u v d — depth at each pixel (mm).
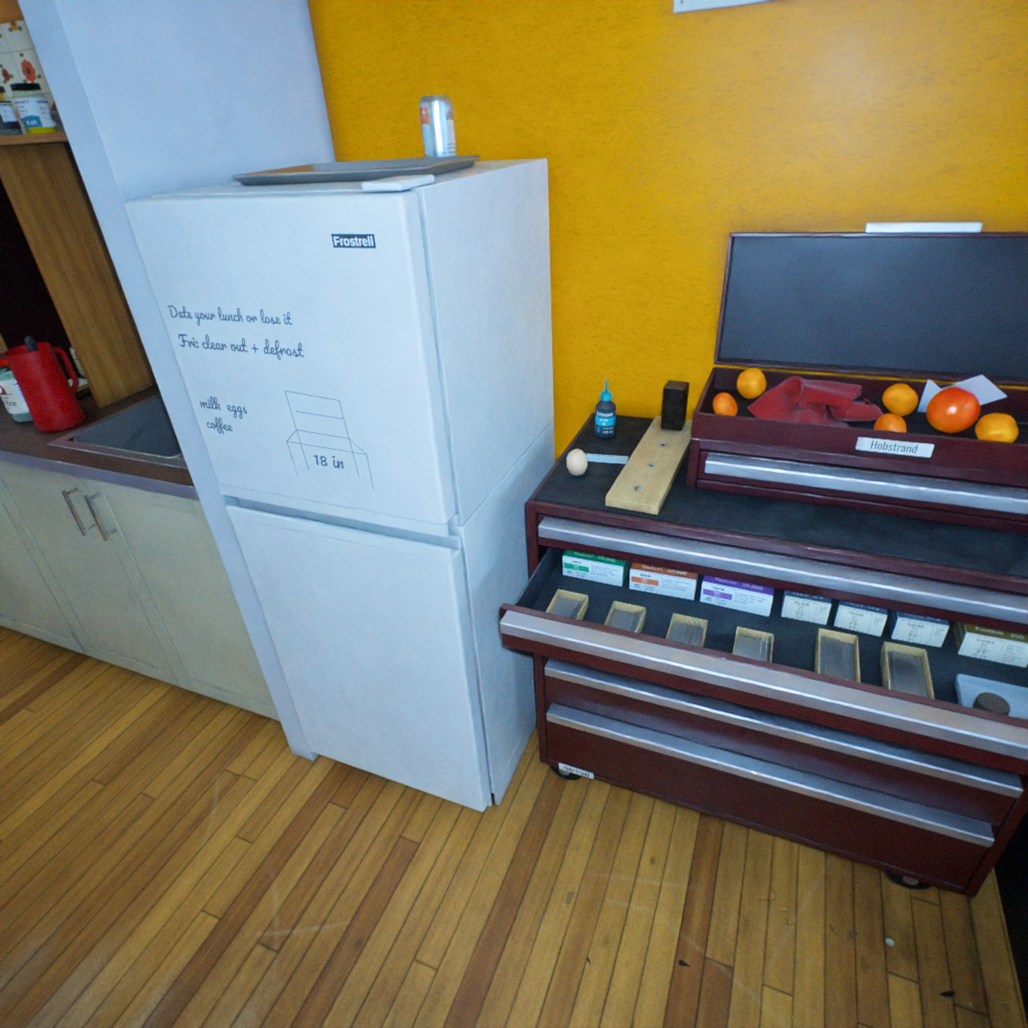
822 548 1071
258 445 1234
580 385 1620
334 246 949
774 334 1346
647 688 1358
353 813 1726
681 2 1155
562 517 1248
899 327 1255
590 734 1535
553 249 1474
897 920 1424
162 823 1736
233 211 987
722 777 1435
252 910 1527
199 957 1447
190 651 1884
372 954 1430
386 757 1645
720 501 1208
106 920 1528
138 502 1594
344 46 1425
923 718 893
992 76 1055
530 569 1341
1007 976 1323
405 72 1404
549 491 1279
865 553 1052
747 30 1146
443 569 1210
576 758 1603
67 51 991
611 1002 1326
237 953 1449
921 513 1112
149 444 1913
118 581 1827
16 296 1937
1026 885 1343
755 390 1299
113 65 1048
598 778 1609
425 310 974
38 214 1651
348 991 1372
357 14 1382
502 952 1419
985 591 996
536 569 1252
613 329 1515
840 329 1295
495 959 1407
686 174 1295
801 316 1313
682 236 1356
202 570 1638
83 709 2104
